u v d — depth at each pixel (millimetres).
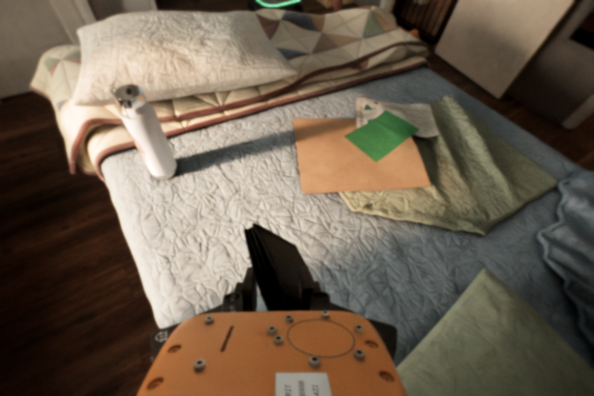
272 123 969
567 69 1949
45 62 988
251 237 224
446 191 842
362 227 758
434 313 638
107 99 780
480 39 2211
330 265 689
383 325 160
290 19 1243
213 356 109
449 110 1071
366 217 777
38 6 1630
